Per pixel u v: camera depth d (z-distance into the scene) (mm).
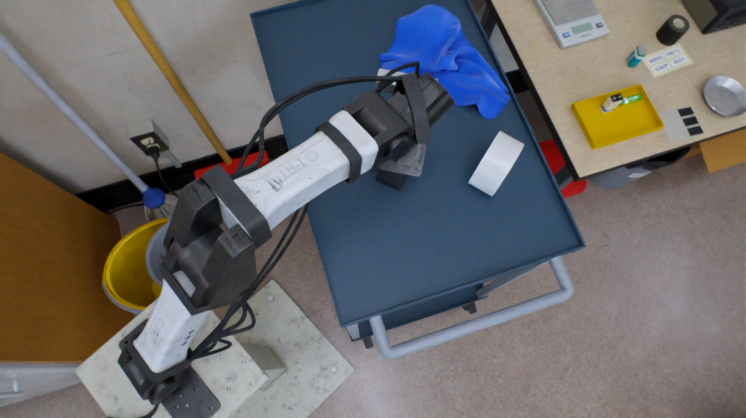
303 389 1504
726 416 1489
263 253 1654
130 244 1429
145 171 1561
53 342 1108
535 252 828
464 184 868
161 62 1026
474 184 812
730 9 975
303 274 1631
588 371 1535
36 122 1164
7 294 998
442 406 1501
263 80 1306
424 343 769
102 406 750
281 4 1064
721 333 1572
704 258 1654
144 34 938
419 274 816
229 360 774
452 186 866
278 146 1664
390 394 1512
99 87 1123
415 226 842
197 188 454
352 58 951
